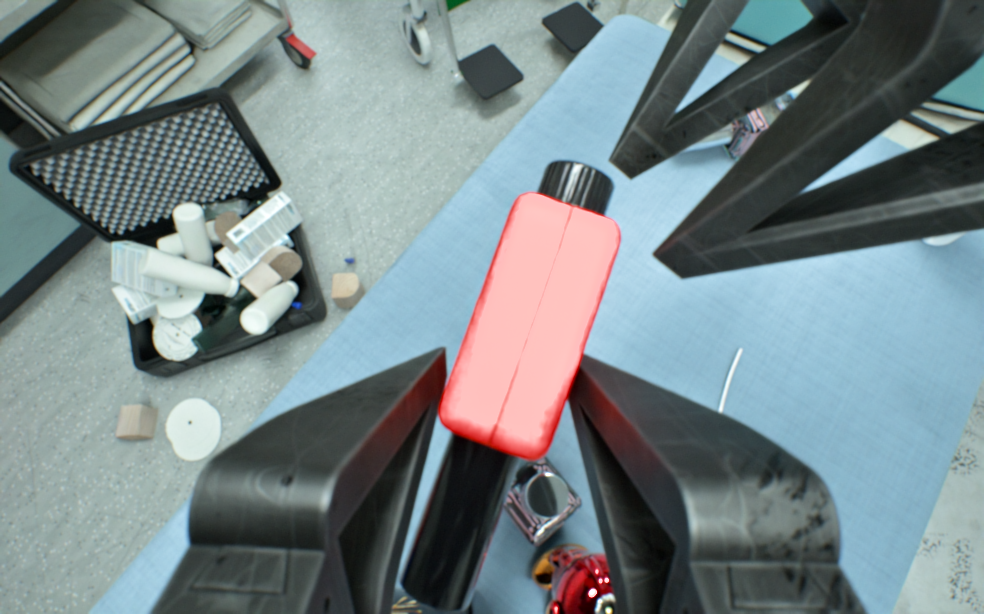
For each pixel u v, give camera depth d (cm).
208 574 6.6
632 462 8.8
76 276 130.4
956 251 33.9
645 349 31.8
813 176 9.5
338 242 132.7
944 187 9.0
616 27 42.1
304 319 119.2
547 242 12.0
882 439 29.5
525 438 11.6
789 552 6.6
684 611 6.9
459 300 33.3
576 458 29.5
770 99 15.8
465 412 11.7
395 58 156.3
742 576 6.5
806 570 6.5
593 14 161.9
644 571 9.6
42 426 116.1
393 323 32.8
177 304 111.7
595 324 32.5
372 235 133.3
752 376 31.1
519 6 163.8
